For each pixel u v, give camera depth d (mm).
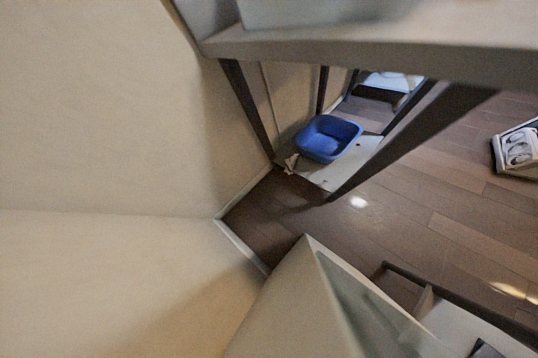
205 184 660
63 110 231
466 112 144
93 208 361
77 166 289
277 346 122
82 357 165
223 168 687
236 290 468
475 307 294
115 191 380
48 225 270
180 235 546
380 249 705
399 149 242
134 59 257
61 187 288
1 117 189
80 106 243
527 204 647
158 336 234
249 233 897
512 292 520
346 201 867
